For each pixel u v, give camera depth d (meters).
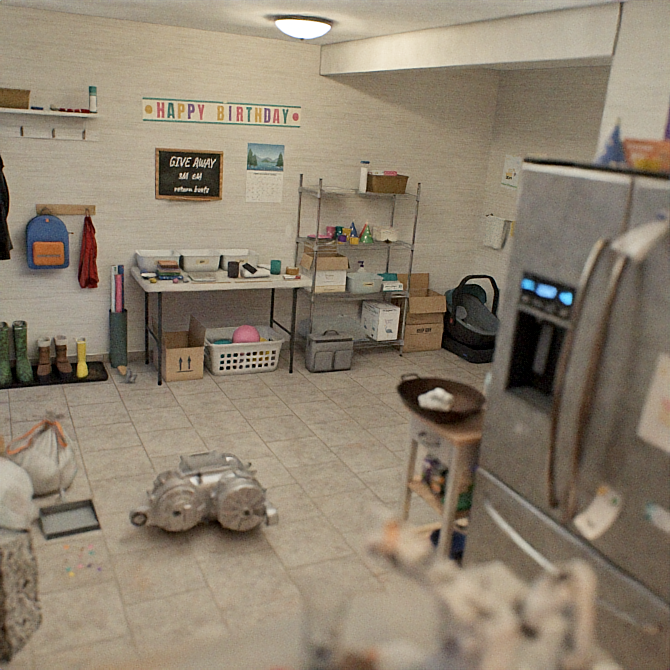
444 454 2.652
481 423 2.699
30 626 2.450
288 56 5.123
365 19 3.785
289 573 2.939
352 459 3.998
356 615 1.354
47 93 4.498
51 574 2.801
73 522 3.160
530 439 2.244
